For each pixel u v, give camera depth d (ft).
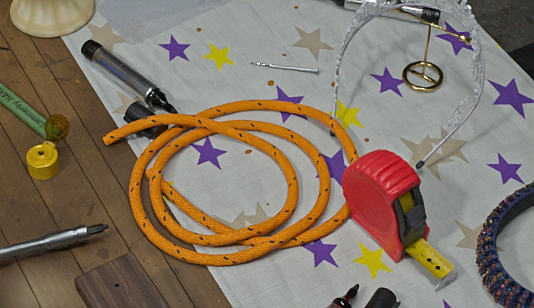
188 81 3.706
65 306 3.155
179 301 3.168
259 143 3.500
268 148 3.487
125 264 3.039
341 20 3.897
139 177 3.415
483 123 3.600
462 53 3.800
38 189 3.418
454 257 3.269
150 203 3.388
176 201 3.357
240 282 3.207
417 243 3.251
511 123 3.601
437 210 3.377
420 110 3.633
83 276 3.013
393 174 3.135
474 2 8.332
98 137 3.552
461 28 3.877
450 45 3.824
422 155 3.513
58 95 3.665
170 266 3.245
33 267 3.237
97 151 3.515
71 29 3.834
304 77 3.722
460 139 3.556
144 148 3.521
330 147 3.531
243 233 3.241
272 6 3.939
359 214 3.296
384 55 3.791
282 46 3.814
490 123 3.601
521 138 3.561
